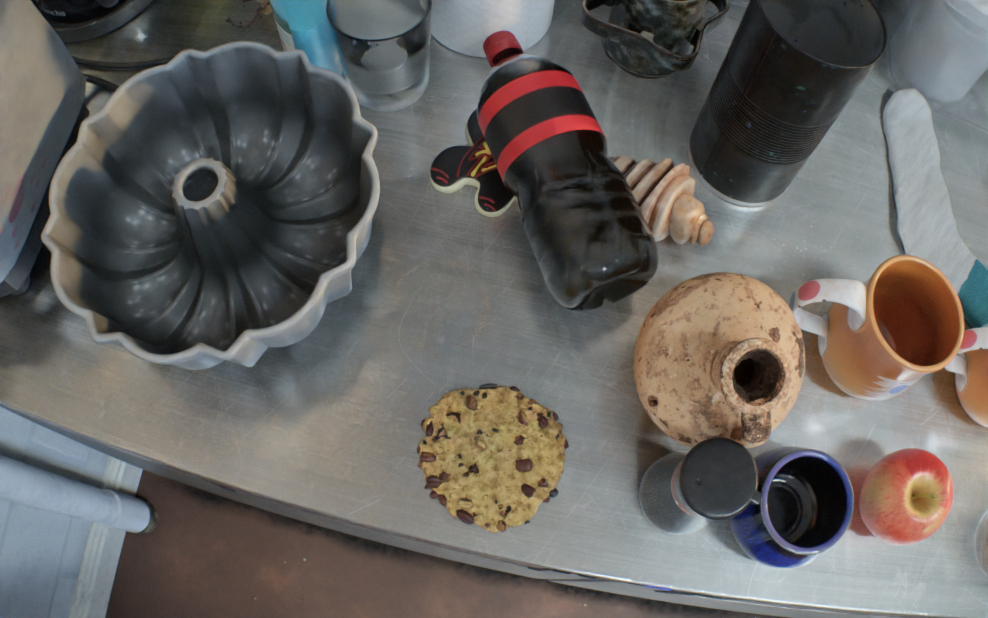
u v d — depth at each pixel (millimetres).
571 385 562
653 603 1300
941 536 518
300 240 589
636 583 510
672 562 515
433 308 582
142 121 574
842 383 533
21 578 969
